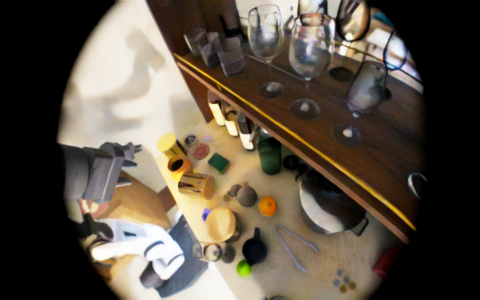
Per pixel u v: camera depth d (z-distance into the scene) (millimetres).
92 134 1044
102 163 270
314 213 446
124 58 953
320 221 433
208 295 1255
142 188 1457
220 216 549
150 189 1620
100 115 1025
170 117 1413
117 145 311
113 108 1064
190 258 1287
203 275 1346
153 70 1118
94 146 1093
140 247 849
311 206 456
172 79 1248
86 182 230
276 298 486
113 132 1146
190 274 1221
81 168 222
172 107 1376
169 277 1230
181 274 1231
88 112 959
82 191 227
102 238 644
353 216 417
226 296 1232
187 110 1490
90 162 252
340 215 422
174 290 1172
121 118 1137
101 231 644
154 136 1404
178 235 1406
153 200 1502
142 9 864
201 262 1257
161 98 1270
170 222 1503
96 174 263
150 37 989
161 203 1632
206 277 1334
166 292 1170
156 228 1021
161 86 1219
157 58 1092
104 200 292
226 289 1260
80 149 237
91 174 249
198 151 877
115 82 990
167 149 763
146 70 1086
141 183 1512
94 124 1023
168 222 1462
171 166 772
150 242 894
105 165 277
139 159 1418
